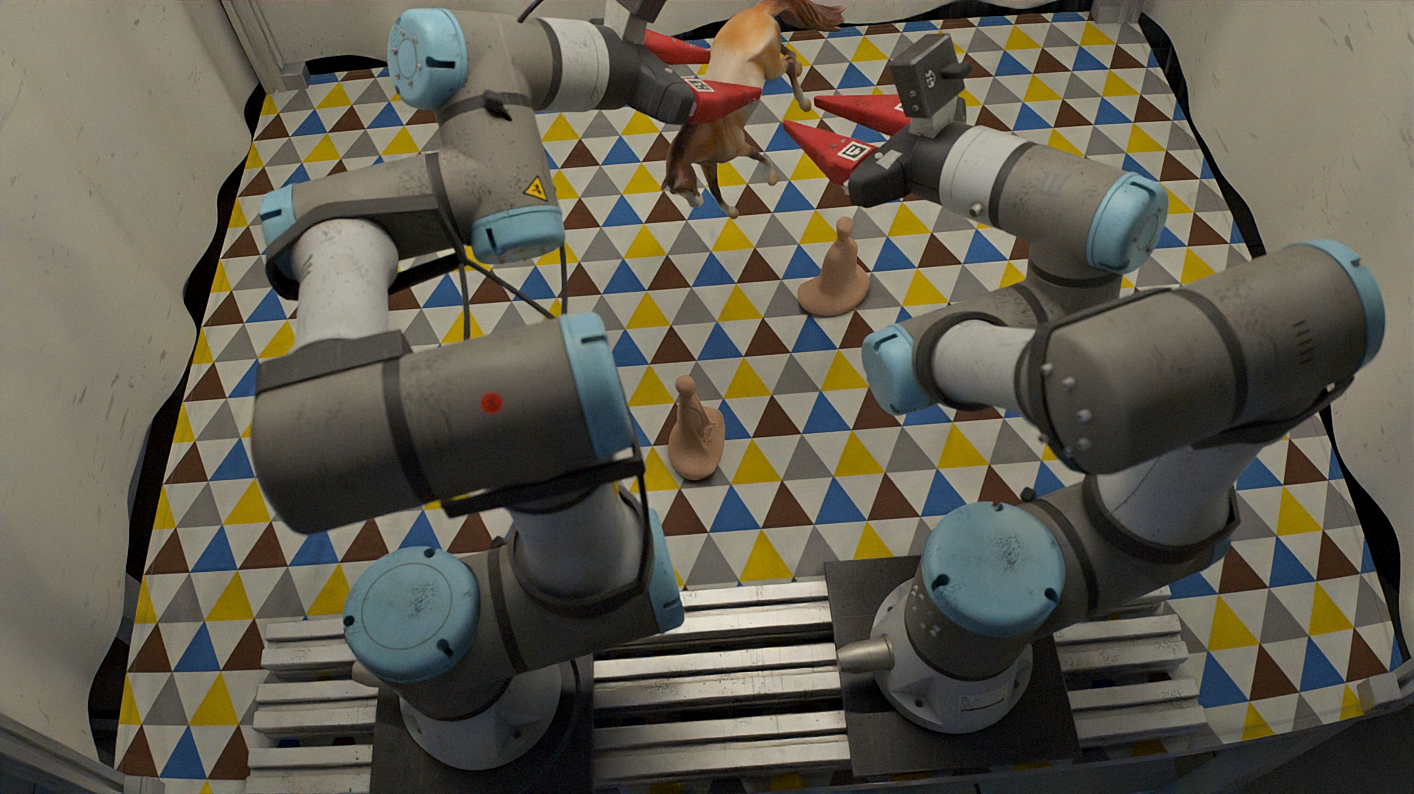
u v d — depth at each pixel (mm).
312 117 1267
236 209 1186
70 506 852
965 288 1064
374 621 629
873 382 687
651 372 1026
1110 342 445
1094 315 474
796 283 1080
